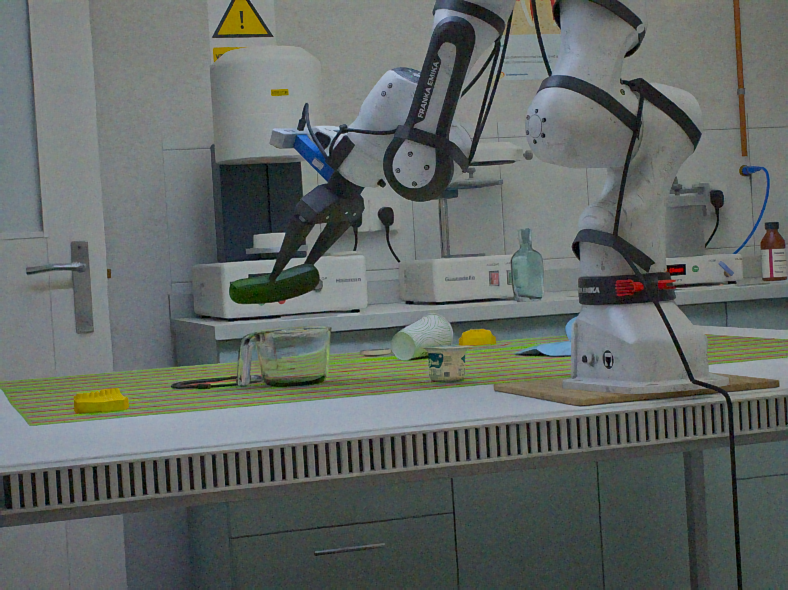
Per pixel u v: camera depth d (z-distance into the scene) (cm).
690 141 191.1
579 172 398.5
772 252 371.6
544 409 174.1
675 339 176.2
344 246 379.4
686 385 176.9
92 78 338.2
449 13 204.0
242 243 350.3
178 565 367.9
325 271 326.9
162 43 365.8
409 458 163.5
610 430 171.1
